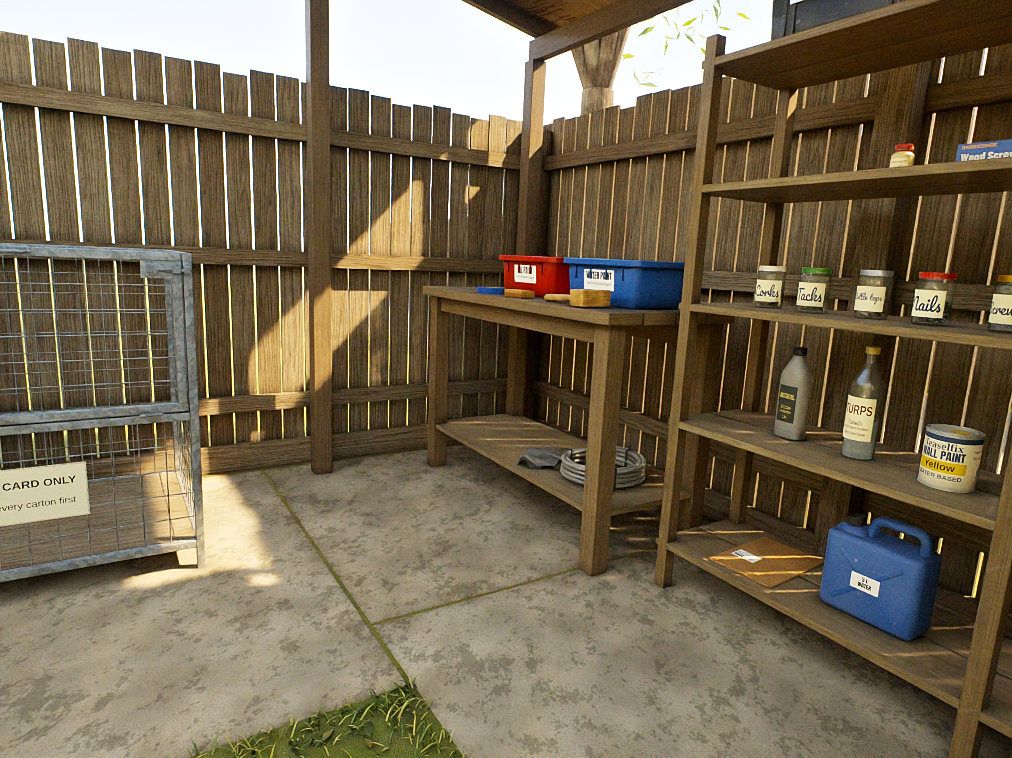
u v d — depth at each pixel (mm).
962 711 1345
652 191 2830
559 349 3489
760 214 2373
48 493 1811
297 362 3056
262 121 2743
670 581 2091
